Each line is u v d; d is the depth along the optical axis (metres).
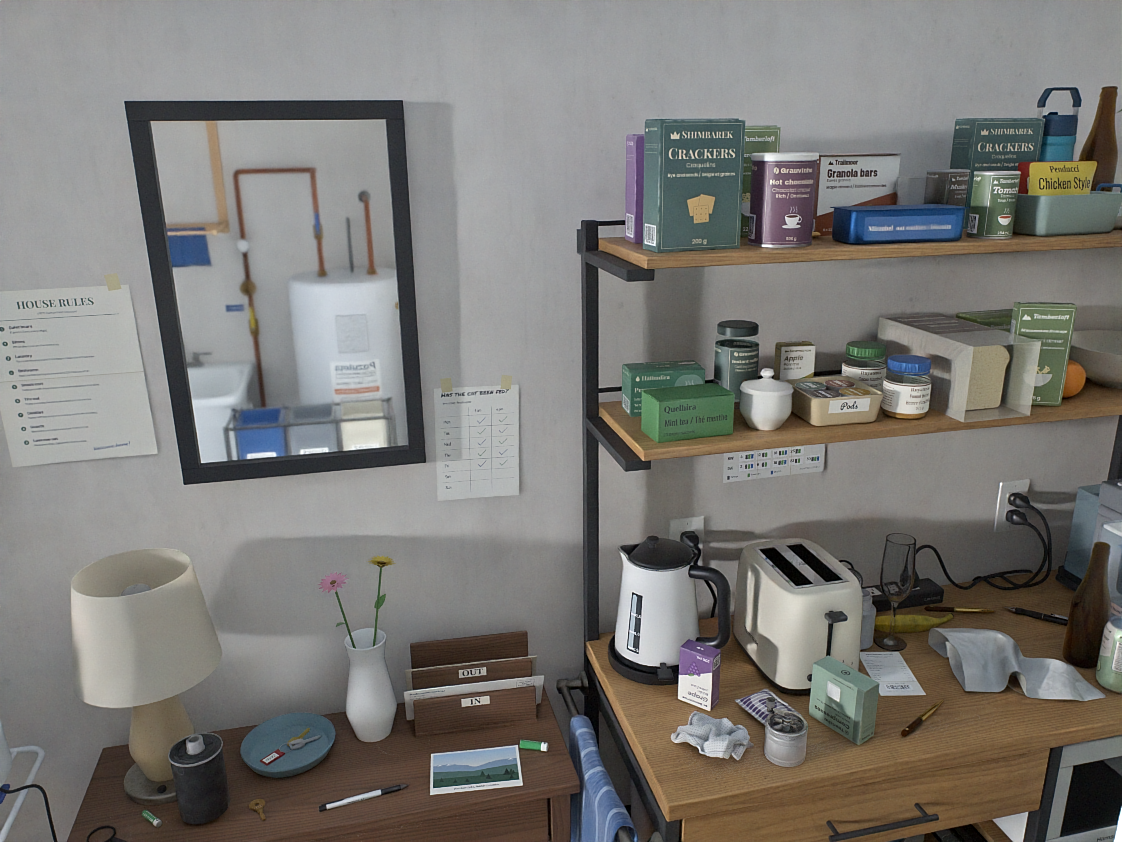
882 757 1.381
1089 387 1.648
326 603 1.623
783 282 1.650
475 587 1.685
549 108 1.458
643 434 1.417
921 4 1.555
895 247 1.343
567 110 1.466
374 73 1.380
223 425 1.475
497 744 1.576
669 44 1.473
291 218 1.404
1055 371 1.515
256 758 1.540
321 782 1.488
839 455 1.791
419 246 1.474
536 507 1.666
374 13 1.356
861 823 1.403
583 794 1.517
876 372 1.554
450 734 1.604
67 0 1.258
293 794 1.461
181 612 1.365
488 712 1.609
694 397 1.373
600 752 1.869
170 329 1.399
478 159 1.455
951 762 1.399
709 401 1.381
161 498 1.496
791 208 1.320
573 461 1.656
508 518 1.659
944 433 1.836
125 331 1.404
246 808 1.432
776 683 1.543
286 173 1.382
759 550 1.645
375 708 1.557
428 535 1.631
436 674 1.618
